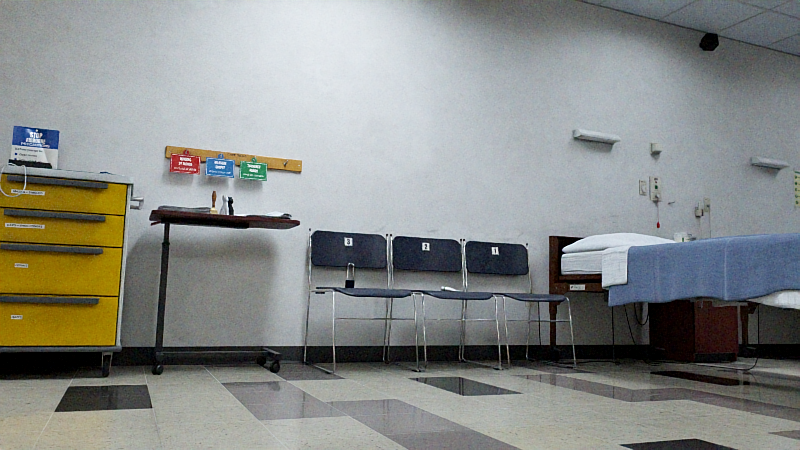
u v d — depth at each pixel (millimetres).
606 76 4930
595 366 4087
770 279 2910
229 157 3732
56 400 2320
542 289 4524
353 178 4040
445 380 3187
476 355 4266
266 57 3889
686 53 5289
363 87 4123
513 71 4593
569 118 4753
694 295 3292
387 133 4160
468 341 4256
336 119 4031
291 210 3865
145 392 2557
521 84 4610
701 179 5228
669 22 5214
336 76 4056
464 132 4388
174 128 3641
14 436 1747
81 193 2940
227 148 3748
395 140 4178
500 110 4520
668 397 2817
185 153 3626
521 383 3153
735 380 3531
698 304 4516
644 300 3614
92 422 1957
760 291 2953
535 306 4488
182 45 3700
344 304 3943
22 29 3383
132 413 2117
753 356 5263
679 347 4589
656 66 5144
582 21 4885
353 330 3950
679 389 3092
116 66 3550
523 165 4555
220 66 3775
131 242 3499
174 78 3666
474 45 4483
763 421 2292
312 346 3837
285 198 3857
